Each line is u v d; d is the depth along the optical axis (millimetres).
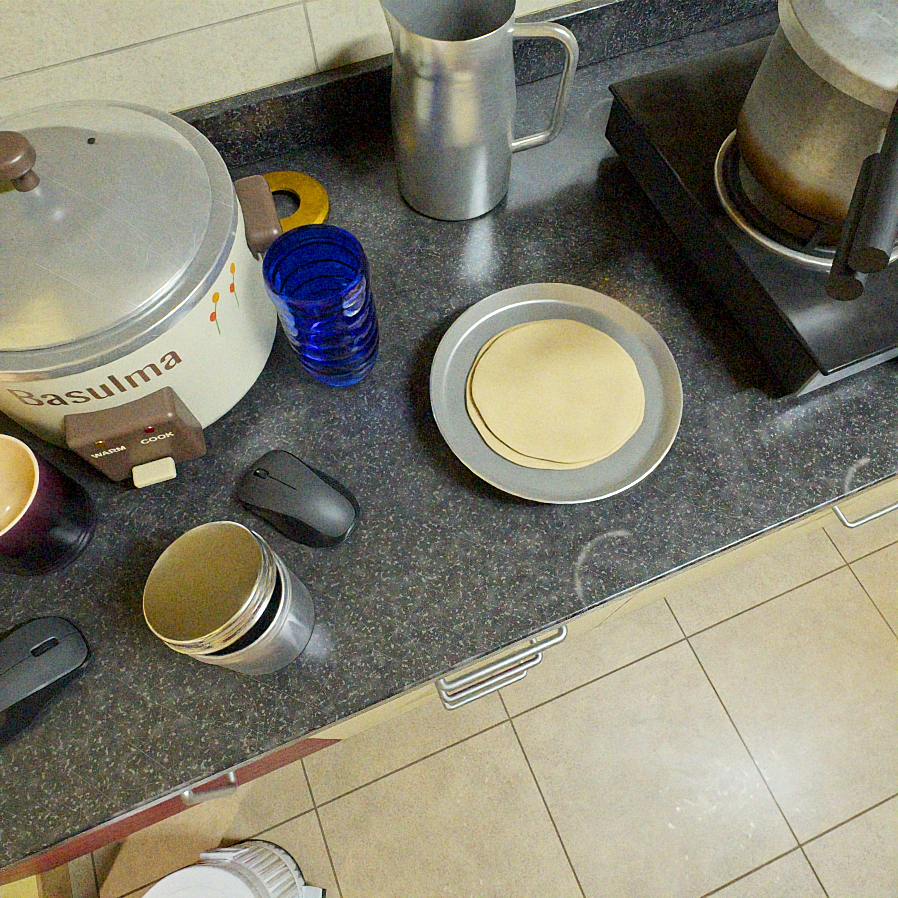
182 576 430
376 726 1284
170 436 503
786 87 489
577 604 528
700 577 1221
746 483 570
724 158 616
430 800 1231
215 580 421
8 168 417
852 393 606
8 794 474
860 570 1407
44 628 503
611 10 738
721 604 1378
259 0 606
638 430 566
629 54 800
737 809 1223
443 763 1257
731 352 625
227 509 562
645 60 795
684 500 564
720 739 1272
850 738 1272
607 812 1222
